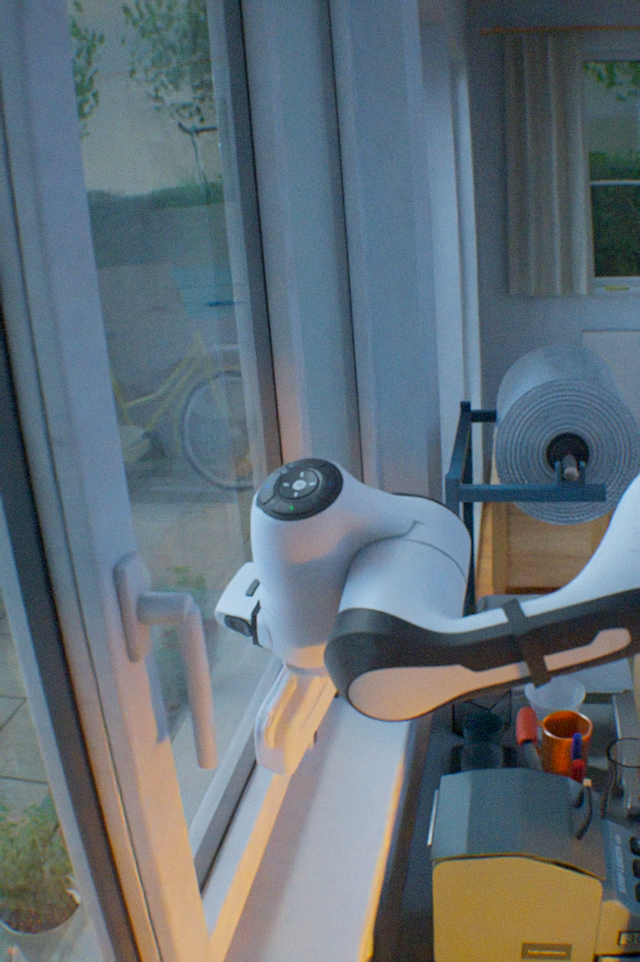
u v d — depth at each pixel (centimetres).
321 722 121.7
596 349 484.5
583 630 59.4
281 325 113.0
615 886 98.4
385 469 184.4
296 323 114.7
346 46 152.6
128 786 61.3
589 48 438.7
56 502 54.4
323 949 84.5
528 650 60.2
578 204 455.5
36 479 54.1
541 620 60.2
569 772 139.6
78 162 52.0
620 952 98.5
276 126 105.0
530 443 161.2
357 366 172.9
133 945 66.8
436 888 99.9
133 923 66.5
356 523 68.9
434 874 99.2
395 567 67.3
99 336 55.5
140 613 58.4
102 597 56.2
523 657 61.3
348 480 69.7
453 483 156.1
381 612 64.3
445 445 319.7
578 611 59.5
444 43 272.8
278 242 109.4
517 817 101.1
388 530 69.3
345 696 65.5
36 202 48.0
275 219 108.5
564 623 59.6
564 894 96.8
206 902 85.1
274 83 104.0
